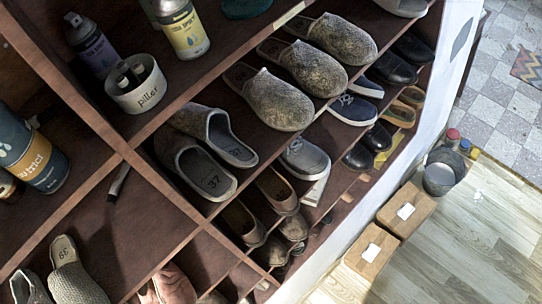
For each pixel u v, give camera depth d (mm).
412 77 986
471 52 1931
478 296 1585
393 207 1817
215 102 781
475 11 1254
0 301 616
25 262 661
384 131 1204
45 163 353
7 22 222
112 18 564
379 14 829
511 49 2441
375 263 1696
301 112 655
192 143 663
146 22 546
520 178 1865
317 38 782
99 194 715
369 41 725
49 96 505
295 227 1089
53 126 455
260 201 923
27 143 326
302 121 656
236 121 734
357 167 1172
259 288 1274
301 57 718
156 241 620
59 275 541
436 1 918
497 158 1986
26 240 351
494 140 2059
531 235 1661
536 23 2541
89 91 477
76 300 525
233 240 878
